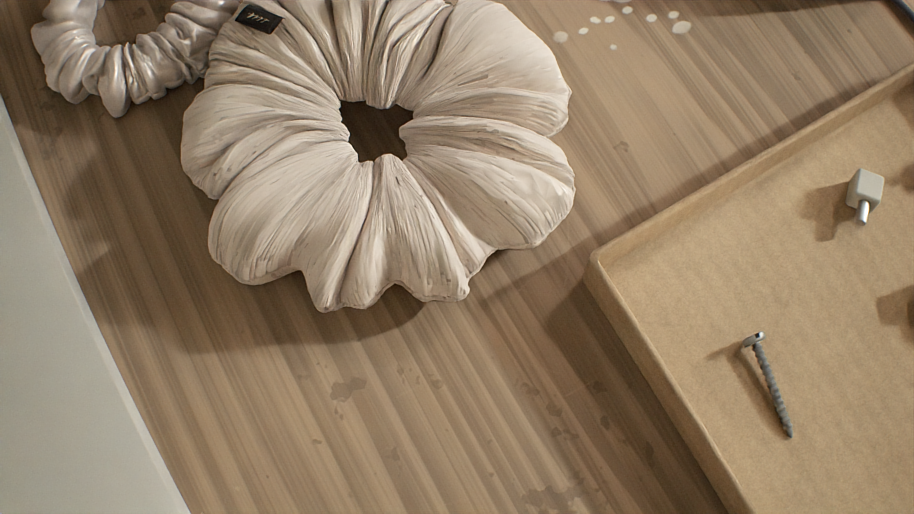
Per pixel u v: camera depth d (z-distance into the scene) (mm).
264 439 347
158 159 383
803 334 355
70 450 326
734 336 355
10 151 365
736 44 400
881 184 362
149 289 365
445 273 336
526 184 341
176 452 345
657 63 397
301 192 343
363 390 353
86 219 374
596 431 348
